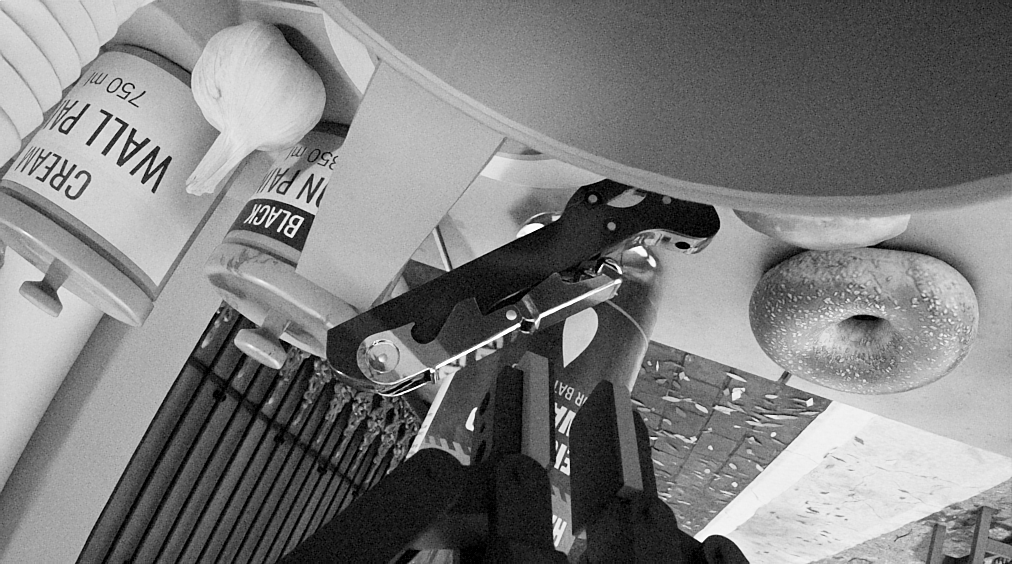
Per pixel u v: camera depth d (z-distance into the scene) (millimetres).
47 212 296
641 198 278
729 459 1799
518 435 156
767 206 101
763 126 104
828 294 241
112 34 147
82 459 697
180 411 1199
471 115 113
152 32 321
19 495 640
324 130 324
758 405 1421
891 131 91
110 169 312
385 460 2252
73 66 136
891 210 89
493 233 356
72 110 318
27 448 666
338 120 323
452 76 110
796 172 98
